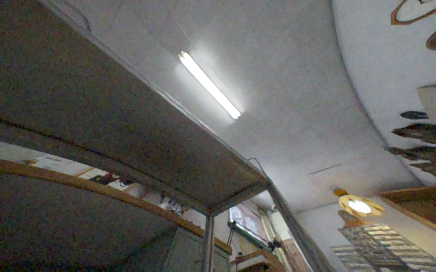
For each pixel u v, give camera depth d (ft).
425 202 7.518
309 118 5.884
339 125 6.087
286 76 4.996
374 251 6.720
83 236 2.109
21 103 1.319
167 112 1.333
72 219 1.914
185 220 2.247
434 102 4.236
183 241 2.051
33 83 1.236
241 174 1.820
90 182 1.713
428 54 3.754
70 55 1.128
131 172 1.663
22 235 1.965
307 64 4.844
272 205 9.289
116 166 1.602
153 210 1.970
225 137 6.372
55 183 1.591
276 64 4.796
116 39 4.530
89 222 1.975
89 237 2.134
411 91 4.411
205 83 4.934
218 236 4.760
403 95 4.588
